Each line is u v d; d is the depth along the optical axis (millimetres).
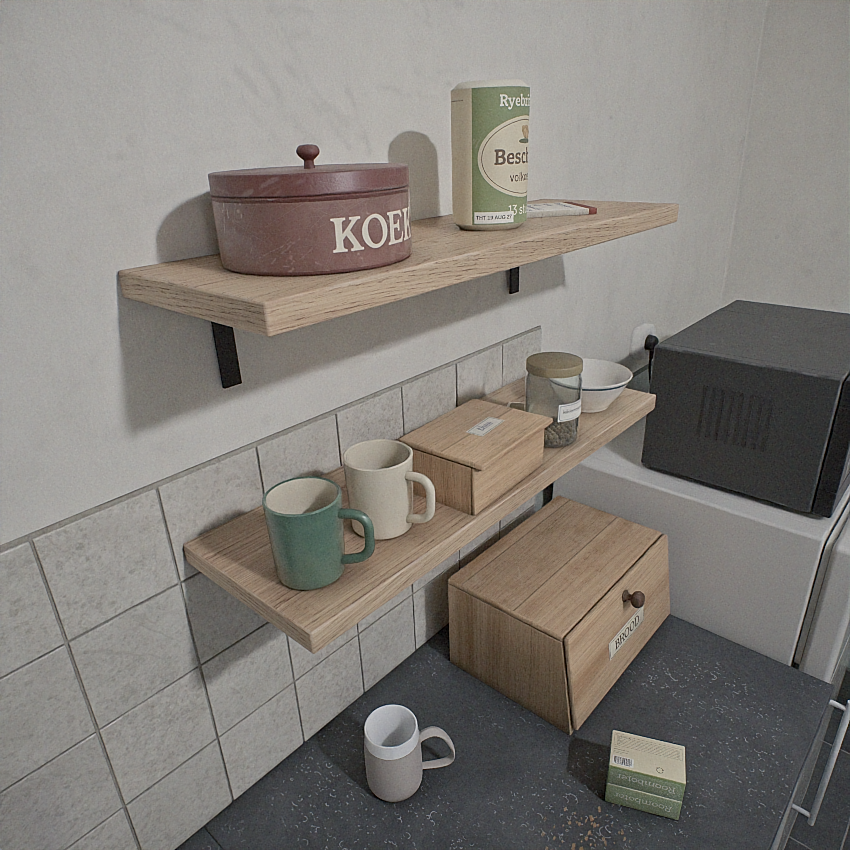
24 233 570
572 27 1093
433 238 751
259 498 836
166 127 638
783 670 1133
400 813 919
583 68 1149
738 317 1351
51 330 607
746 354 1132
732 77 1659
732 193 1873
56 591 666
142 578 738
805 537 1079
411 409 1020
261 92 703
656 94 1376
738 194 1899
